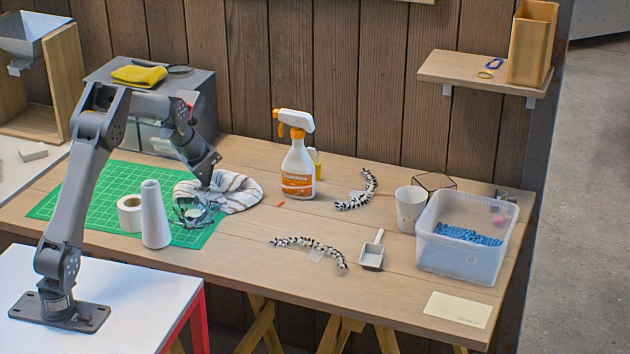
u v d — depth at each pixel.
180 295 1.676
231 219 1.977
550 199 3.442
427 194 1.899
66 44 2.258
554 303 2.884
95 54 2.396
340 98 2.167
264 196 2.062
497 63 1.923
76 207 1.572
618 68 4.545
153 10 2.249
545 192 3.487
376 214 1.992
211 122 2.269
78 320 1.596
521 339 2.732
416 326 1.661
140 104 1.696
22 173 2.199
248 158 2.220
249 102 2.279
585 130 3.946
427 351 2.487
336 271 1.806
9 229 1.981
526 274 2.217
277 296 1.762
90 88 1.625
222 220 1.974
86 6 2.323
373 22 2.027
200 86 2.170
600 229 3.258
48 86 2.526
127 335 1.577
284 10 2.100
